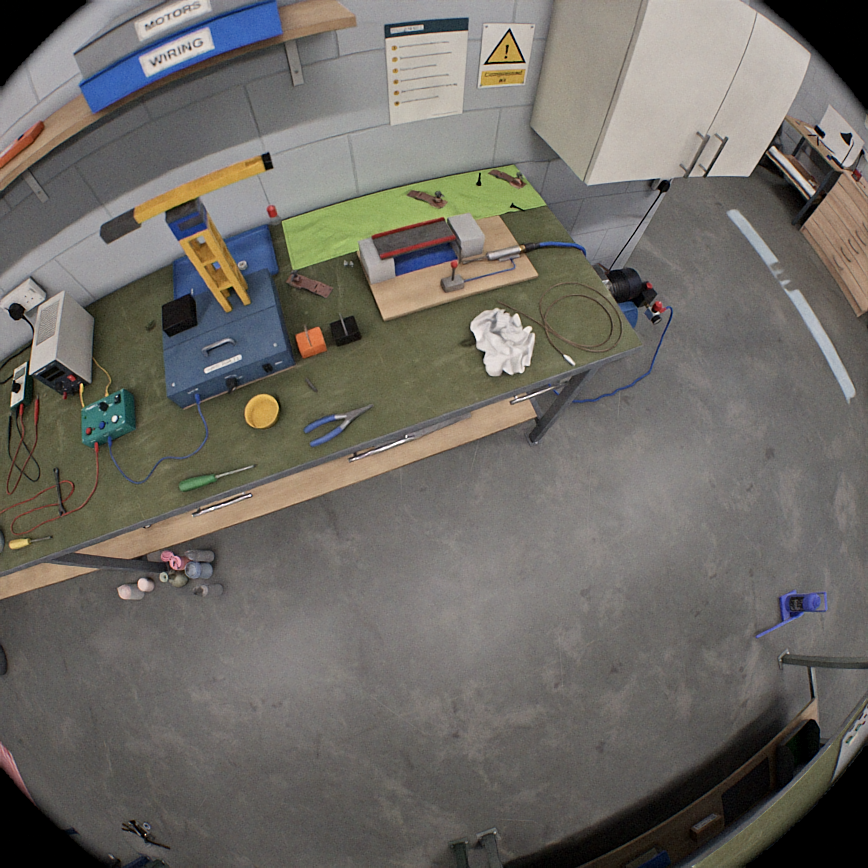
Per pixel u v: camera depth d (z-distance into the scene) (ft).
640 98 2.292
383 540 5.498
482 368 3.066
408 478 5.787
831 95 4.731
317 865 3.753
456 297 3.230
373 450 3.179
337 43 2.200
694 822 3.223
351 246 3.476
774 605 5.004
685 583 5.224
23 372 2.972
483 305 3.259
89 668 4.648
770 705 4.396
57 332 2.635
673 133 2.692
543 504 5.659
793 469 5.777
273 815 4.069
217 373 2.760
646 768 4.275
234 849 3.737
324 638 5.043
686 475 5.778
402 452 5.239
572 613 5.145
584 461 5.865
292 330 3.183
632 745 4.434
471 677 4.879
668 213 7.766
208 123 2.409
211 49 1.397
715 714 4.479
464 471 5.821
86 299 3.285
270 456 2.836
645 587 5.232
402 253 3.090
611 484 5.746
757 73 1.941
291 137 2.846
